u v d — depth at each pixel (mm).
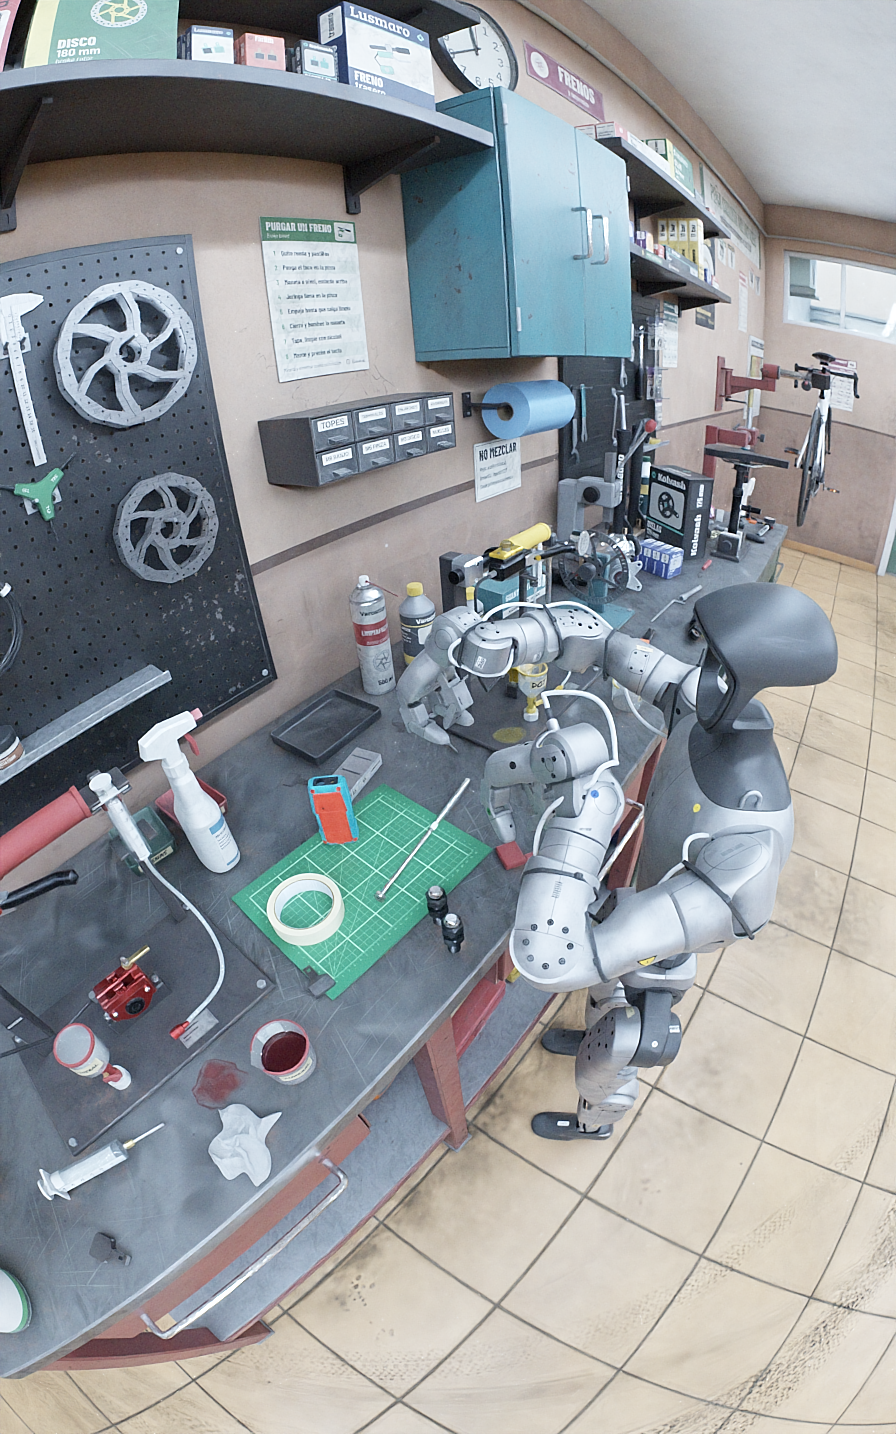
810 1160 926
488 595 1319
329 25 361
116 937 662
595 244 915
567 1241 897
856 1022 1197
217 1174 421
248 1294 633
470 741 962
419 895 707
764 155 1799
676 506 1529
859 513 3640
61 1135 423
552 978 431
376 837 794
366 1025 567
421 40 444
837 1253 693
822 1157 920
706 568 1541
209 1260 392
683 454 2485
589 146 765
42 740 657
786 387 3508
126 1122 457
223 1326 567
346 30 363
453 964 626
